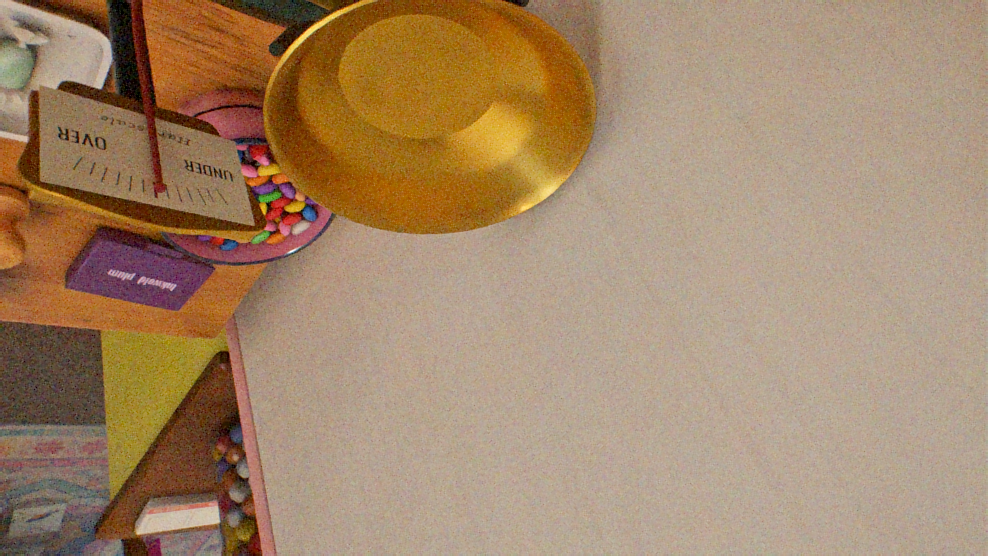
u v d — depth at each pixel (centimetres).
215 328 69.7
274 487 62.7
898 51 30.1
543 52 37.0
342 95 37.0
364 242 58.5
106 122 28.7
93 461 245.8
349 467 54.9
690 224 36.0
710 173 35.6
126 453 95.2
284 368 65.0
